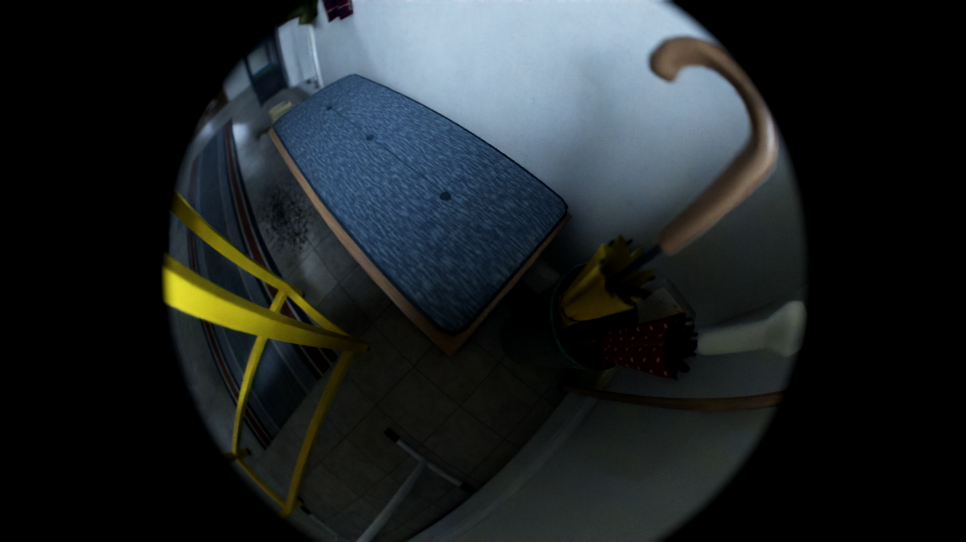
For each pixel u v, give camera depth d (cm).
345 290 79.6
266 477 39.4
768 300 22.7
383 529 46.7
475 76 41.0
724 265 30.5
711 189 11.9
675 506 13.7
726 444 15.2
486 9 25.0
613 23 16.8
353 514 46.9
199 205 70.9
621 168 37.0
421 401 72.0
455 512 55.1
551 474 49.4
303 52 94.1
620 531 17.1
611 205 44.7
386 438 64.9
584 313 35.4
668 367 25.7
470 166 43.7
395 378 73.1
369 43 45.6
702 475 14.7
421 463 60.6
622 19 15.2
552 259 73.1
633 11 12.8
